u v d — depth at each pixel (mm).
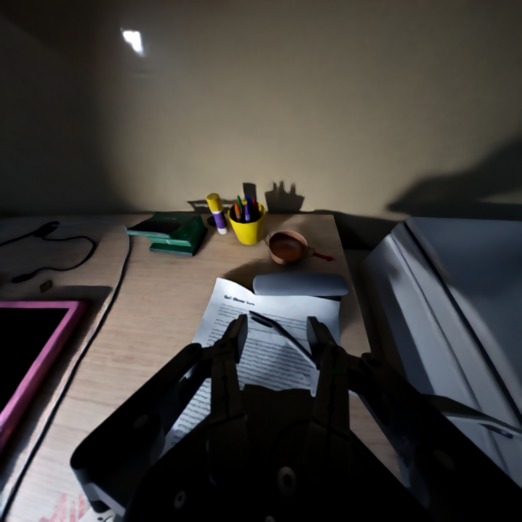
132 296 272
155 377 73
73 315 242
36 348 215
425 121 218
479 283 183
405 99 202
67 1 155
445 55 165
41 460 162
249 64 191
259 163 296
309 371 194
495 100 188
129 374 205
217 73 200
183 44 181
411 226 252
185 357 85
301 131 247
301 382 188
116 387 198
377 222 388
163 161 307
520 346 143
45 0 154
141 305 261
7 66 200
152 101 230
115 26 170
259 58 186
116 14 163
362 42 167
